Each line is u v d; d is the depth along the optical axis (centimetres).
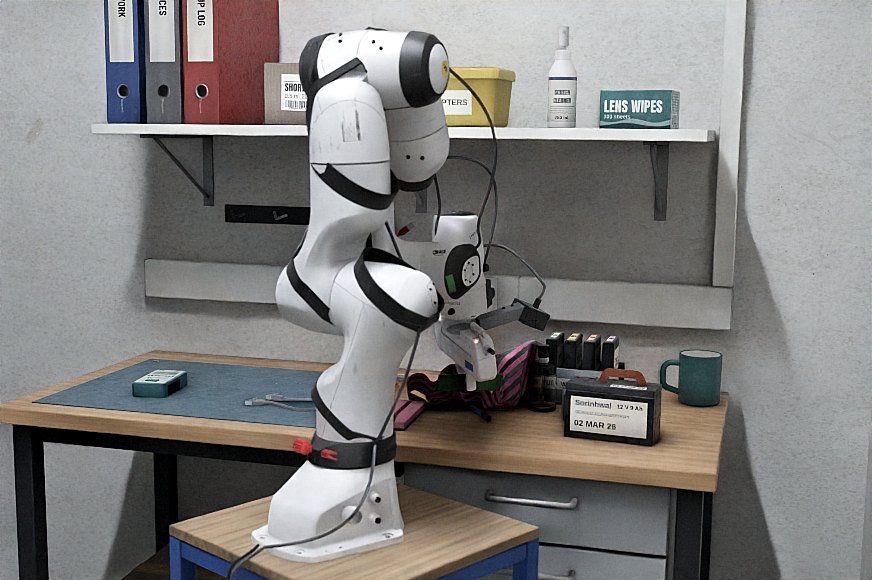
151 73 220.6
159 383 214.6
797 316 221.0
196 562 159.2
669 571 185.2
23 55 262.0
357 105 149.2
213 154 251.8
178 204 255.9
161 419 199.8
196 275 252.9
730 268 220.3
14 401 211.7
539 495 182.5
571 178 229.9
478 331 189.4
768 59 216.2
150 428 198.5
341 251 156.6
